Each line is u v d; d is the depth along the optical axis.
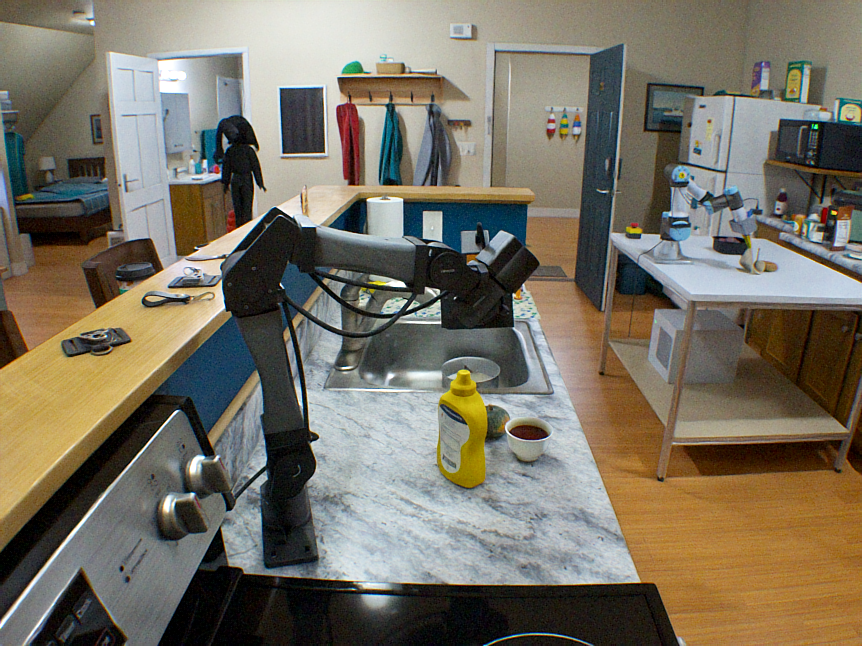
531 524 0.840
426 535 0.816
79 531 0.412
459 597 0.697
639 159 5.008
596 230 4.627
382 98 4.865
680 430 2.409
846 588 1.760
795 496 2.287
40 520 0.414
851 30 3.178
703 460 2.580
